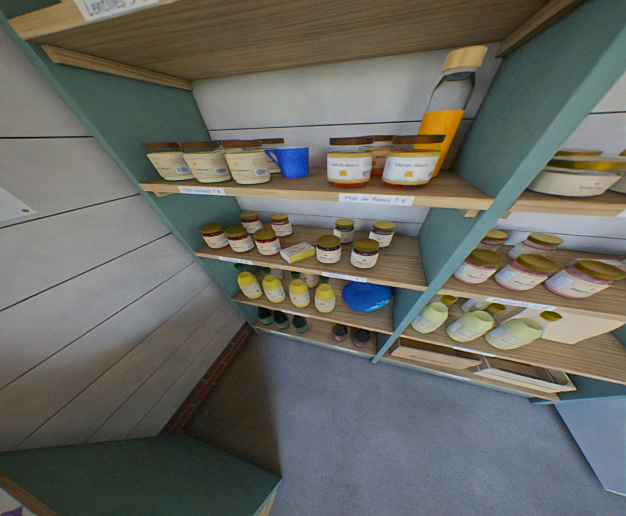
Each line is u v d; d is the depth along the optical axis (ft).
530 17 0.904
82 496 1.149
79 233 1.423
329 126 1.724
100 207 1.502
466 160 1.394
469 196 0.998
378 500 2.336
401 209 2.154
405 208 2.132
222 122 1.943
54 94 1.192
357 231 2.521
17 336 1.253
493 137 1.096
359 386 3.392
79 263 1.457
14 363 1.265
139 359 2.044
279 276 3.247
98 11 0.796
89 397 1.695
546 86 0.780
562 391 2.707
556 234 1.924
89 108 1.218
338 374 3.571
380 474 2.513
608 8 0.596
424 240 1.989
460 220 1.277
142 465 1.686
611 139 1.340
